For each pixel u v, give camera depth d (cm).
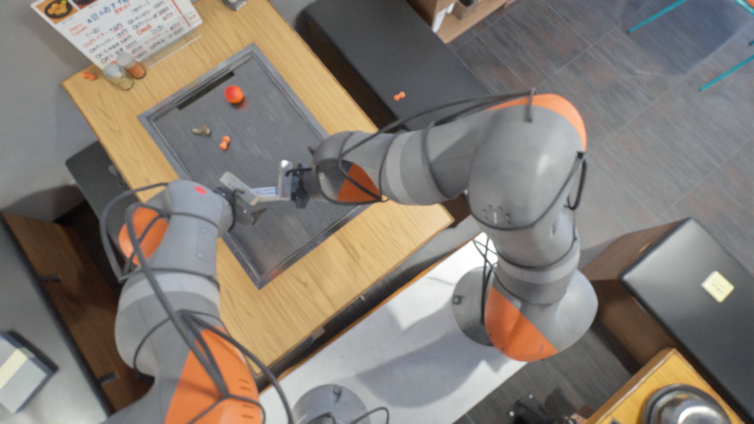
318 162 77.8
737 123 203.5
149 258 57.7
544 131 48.4
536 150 47.0
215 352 46.4
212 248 63.7
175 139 128.0
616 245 181.1
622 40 215.3
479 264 119.9
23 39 115.3
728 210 192.5
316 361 113.3
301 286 115.3
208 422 39.8
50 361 136.1
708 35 215.9
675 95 207.4
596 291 165.8
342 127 127.4
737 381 134.5
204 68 132.6
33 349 137.0
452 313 116.5
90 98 129.9
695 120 203.9
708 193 194.6
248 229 120.8
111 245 188.6
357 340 114.7
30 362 133.1
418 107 158.9
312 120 127.7
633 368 175.3
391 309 116.8
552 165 46.9
